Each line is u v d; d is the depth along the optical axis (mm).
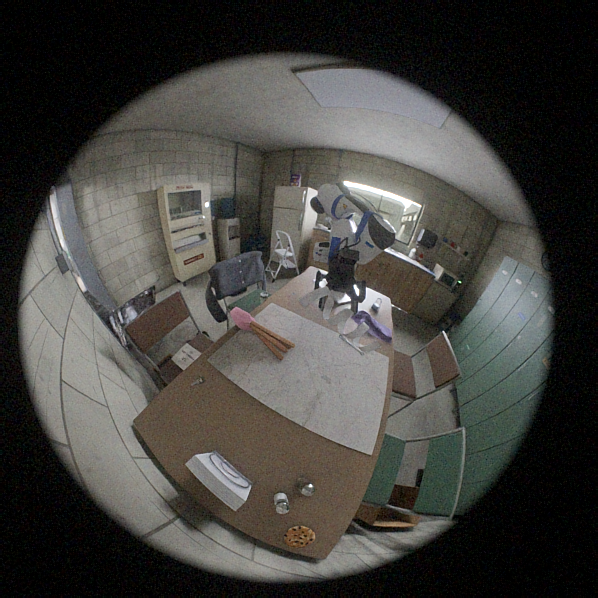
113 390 304
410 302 2094
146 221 1240
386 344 662
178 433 294
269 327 668
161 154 779
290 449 322
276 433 356
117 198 701
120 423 215
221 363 505
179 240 1731
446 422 800
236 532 111
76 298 288
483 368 671
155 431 272
